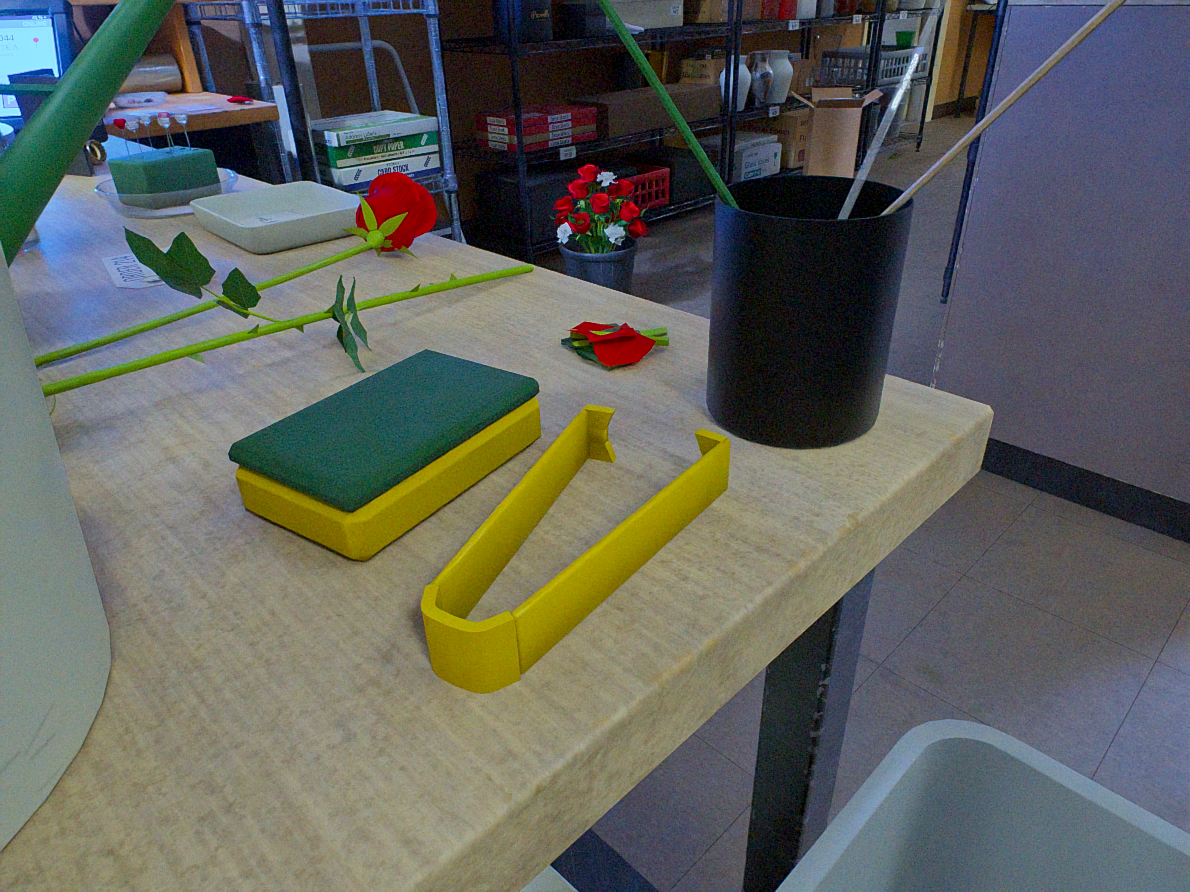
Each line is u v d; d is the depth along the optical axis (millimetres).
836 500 316
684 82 3756
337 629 259
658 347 451
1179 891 341
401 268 588
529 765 212
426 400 328
